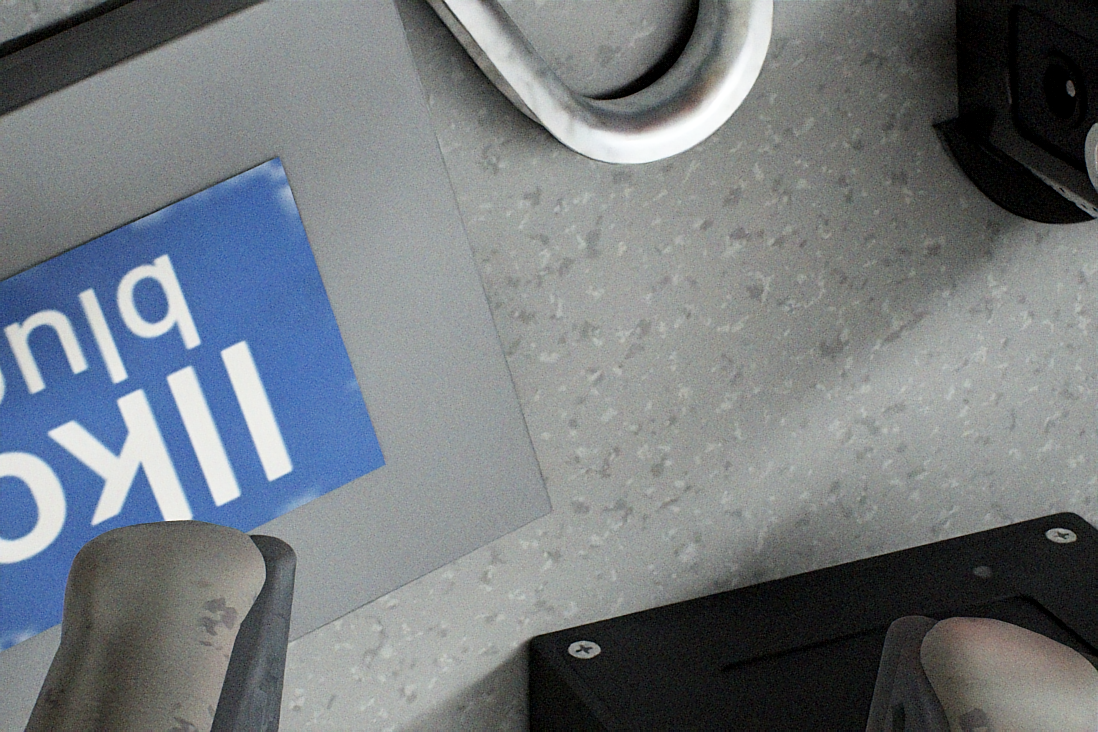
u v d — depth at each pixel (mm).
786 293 338
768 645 341
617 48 315
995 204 344
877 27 329
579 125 304
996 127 331
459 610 336
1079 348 362
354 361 295
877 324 346
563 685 334
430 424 302
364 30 280
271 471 295
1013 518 369
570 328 327
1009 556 361
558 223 320
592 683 333
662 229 327
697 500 345
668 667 336
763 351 340
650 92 313
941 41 334
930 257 346
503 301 321
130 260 279
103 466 287
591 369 331
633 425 336
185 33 273
